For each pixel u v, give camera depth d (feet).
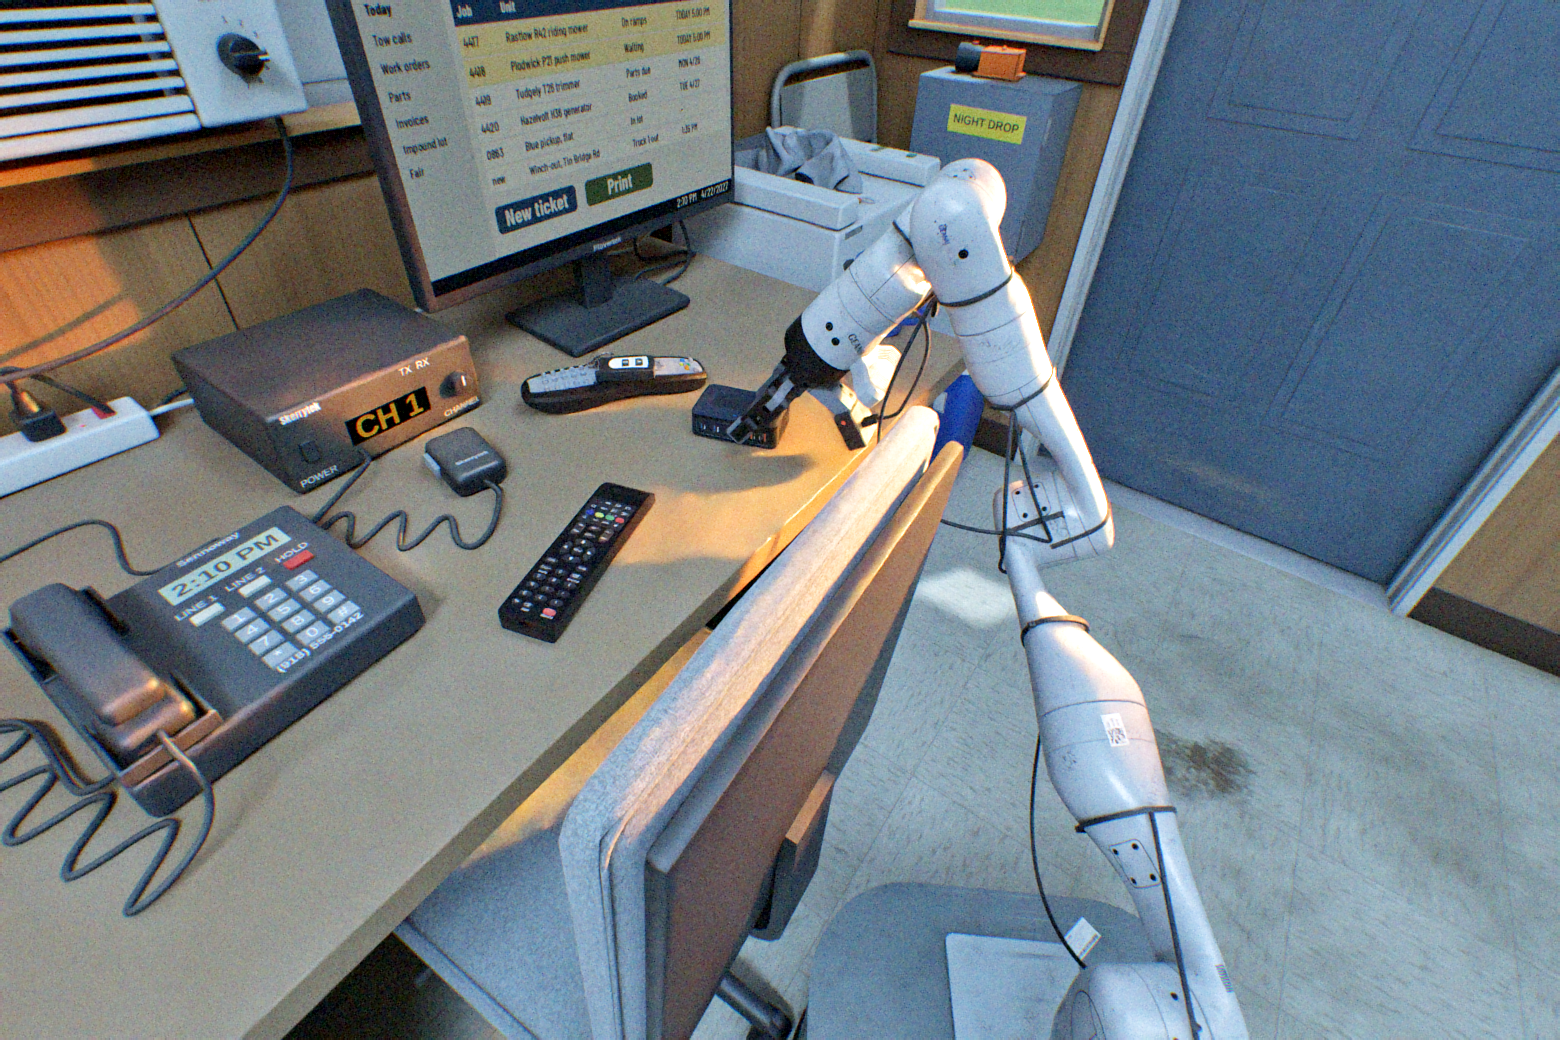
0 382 2.142
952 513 6.277
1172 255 5.521
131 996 1.273
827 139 4.124
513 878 2.313
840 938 2.733
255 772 1.602
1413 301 4.817
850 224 3.780
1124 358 6.099
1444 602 5.335
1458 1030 3.442
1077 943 2.752
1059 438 2.161
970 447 6.859
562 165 2.820
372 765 1.626
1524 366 4.655
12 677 1.765
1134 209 5.533
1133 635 5.280
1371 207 4.725
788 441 2.684
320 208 2.937
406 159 2.363
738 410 2.631
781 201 3.783
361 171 2.976
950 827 4.109
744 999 3.171
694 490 2.437
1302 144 4.778
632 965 1.398
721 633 1.293
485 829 1.595
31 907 1.375
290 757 1.633
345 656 1.729
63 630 1.528
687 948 1.370
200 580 1.850
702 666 1.234
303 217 2.898
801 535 1.508
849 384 3.026
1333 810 4.284
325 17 2.841
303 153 2.780
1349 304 5.026
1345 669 5.115
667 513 2.339
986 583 5.632
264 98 2.429
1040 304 6.058
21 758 1.605
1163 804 1.849
